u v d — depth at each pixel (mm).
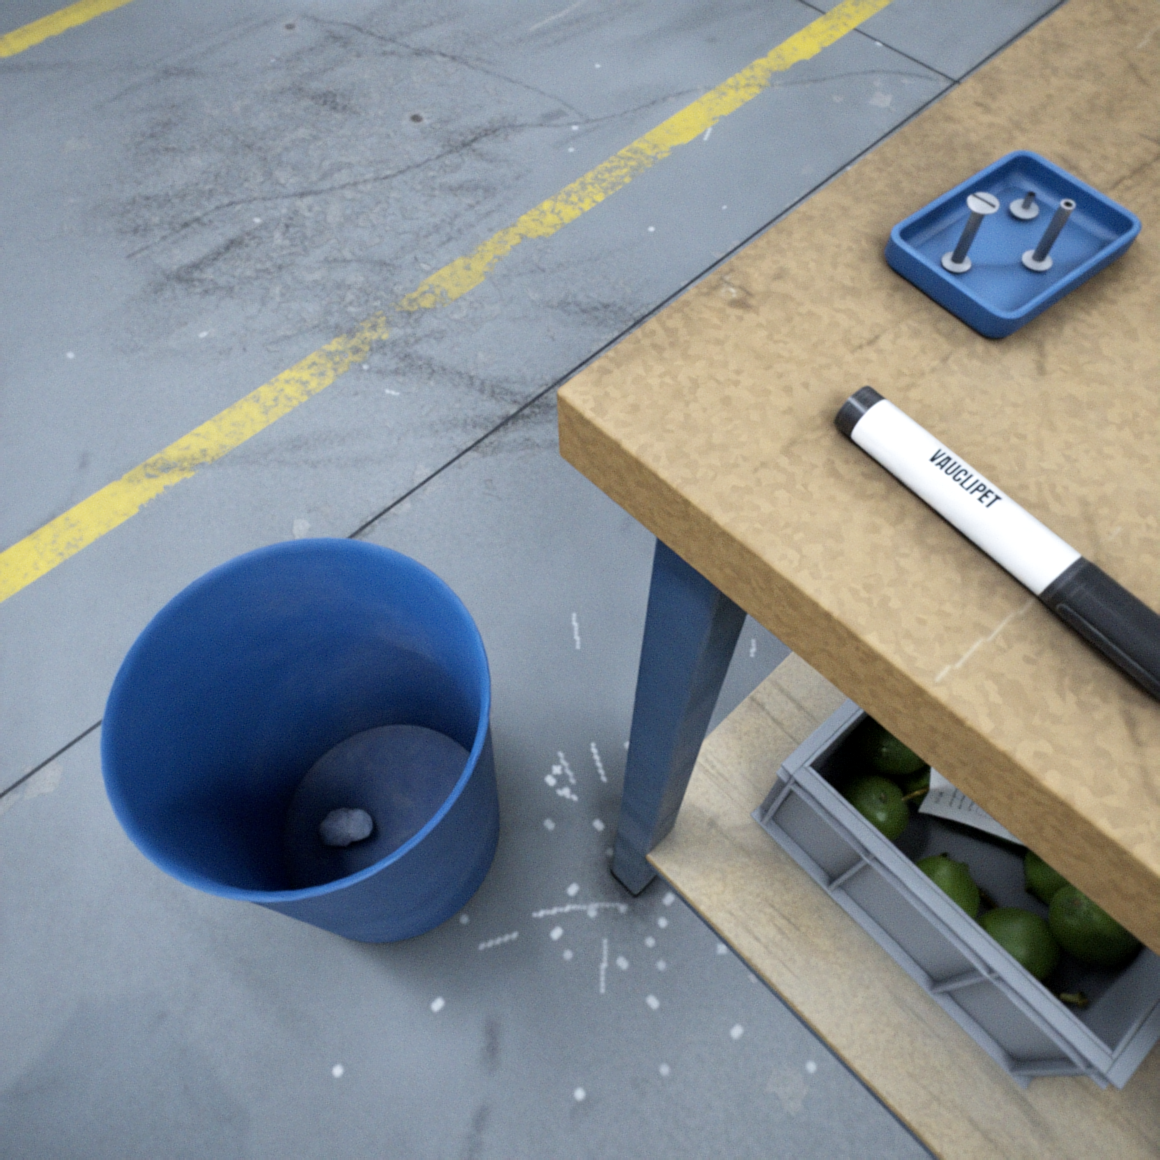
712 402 329
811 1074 976
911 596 291
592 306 1513
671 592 445
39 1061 990
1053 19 437
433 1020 1003
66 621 1242
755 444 320
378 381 1440
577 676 1196
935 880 787
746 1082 973
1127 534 301
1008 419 324
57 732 1166
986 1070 783
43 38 1871
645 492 331
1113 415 325
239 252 1580
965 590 292
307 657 971
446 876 872
